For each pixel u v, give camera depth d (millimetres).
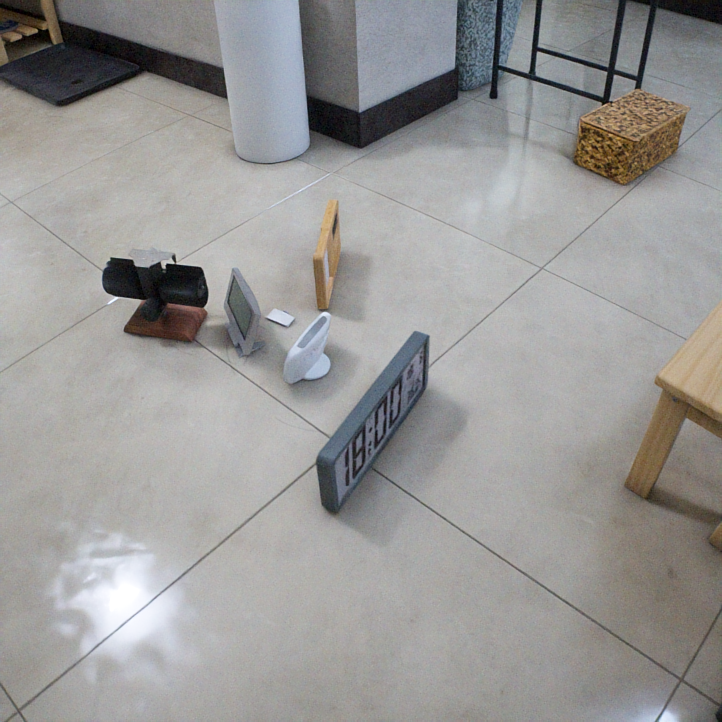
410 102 1836
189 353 1253
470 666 828
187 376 1211
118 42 2316
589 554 932
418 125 1873
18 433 1127
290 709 797
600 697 787
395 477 1043
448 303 1324
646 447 934
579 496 1002
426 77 1850
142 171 1757
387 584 917
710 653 814
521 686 805
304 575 931
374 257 1437
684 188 1615
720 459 1034
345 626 875
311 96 1808
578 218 1523
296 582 923
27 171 1809
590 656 826
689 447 1054
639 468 965
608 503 990
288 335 1276
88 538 978
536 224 1508
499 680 812
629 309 1296
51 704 799
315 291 1364
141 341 1281
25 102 2182
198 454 1087
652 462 939
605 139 1589
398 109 1813
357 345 1251
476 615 878
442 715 785
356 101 1704
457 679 817
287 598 906
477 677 817
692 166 1695
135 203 1641
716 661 805
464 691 805
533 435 1089
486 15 1863
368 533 975
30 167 1825
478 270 1394
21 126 2037
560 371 1186
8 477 1061
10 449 1103
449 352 1229
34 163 1841
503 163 1708
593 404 1129
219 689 816
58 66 2405
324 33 1641
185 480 1051
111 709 797
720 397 798
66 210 1640
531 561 930
